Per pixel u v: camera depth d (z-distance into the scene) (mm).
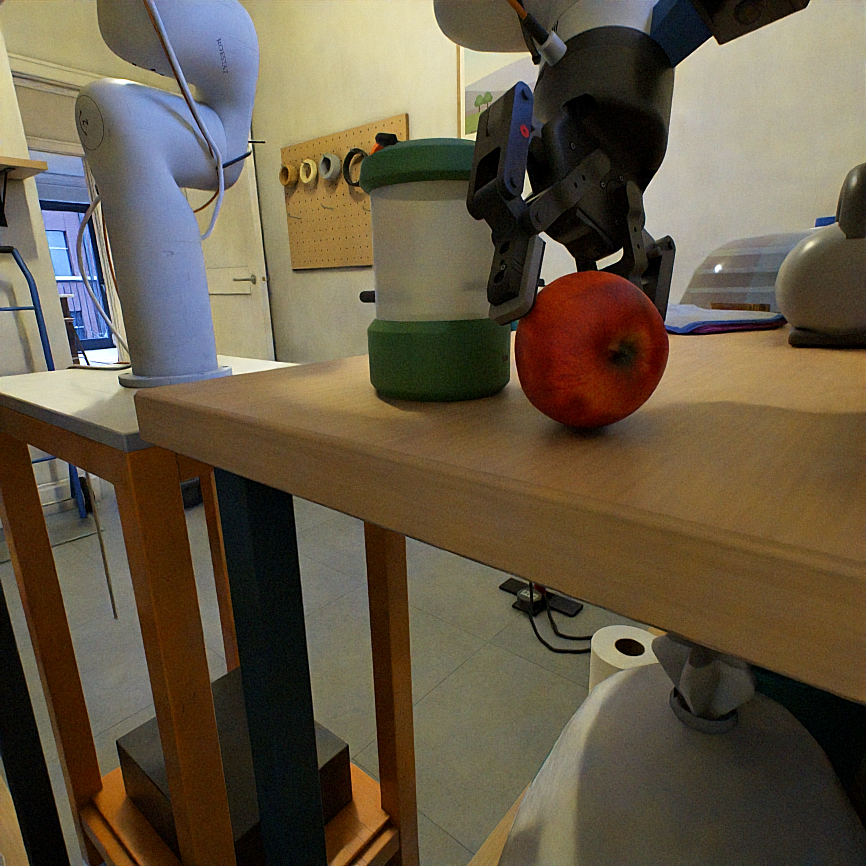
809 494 176
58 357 2469
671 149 1830
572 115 283
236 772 777
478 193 250
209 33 573
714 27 281
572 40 292
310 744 464
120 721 1309
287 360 3459
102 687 1422
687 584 160
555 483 191
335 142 2759
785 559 143
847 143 1552
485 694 1354
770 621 148
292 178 2949
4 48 2189
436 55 2315
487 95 2189
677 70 1773
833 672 141
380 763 805
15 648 663
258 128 3147
